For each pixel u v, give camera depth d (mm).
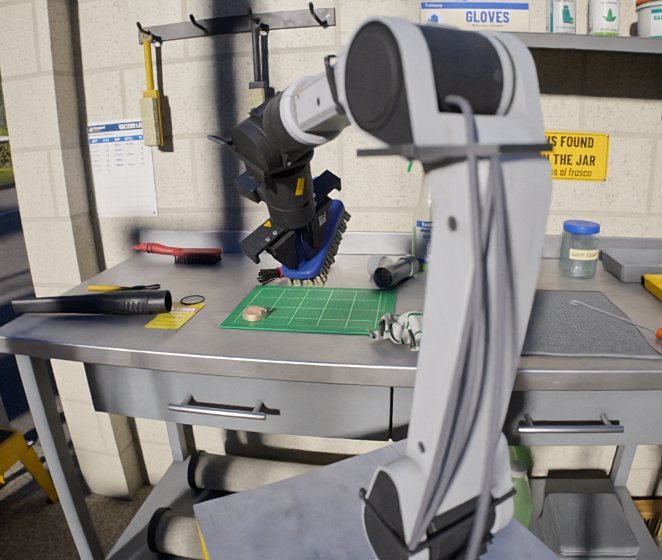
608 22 907
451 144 206
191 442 1589
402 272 1027
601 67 1058
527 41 884
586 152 1123
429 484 240
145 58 1189
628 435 705
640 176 1115
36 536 1410
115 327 852
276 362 726
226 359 739
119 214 1381
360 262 1211
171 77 1240
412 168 1211
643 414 690
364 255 1272
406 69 211
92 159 1344
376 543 313
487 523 307
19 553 1337
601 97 1079
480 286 200
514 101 251
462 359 216
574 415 710
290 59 1180
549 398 708
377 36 224
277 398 786
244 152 476
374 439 779
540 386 668
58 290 1382
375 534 313
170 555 1152
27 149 1264
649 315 819
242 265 1215
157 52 1226
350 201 1262
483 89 237
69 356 794
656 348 694
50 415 917
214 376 794
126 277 1145
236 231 1322
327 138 397
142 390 830
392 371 699
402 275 1029
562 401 706
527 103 245
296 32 1157
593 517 1080
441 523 292
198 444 1587
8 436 1430
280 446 1530
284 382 774
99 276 1159
